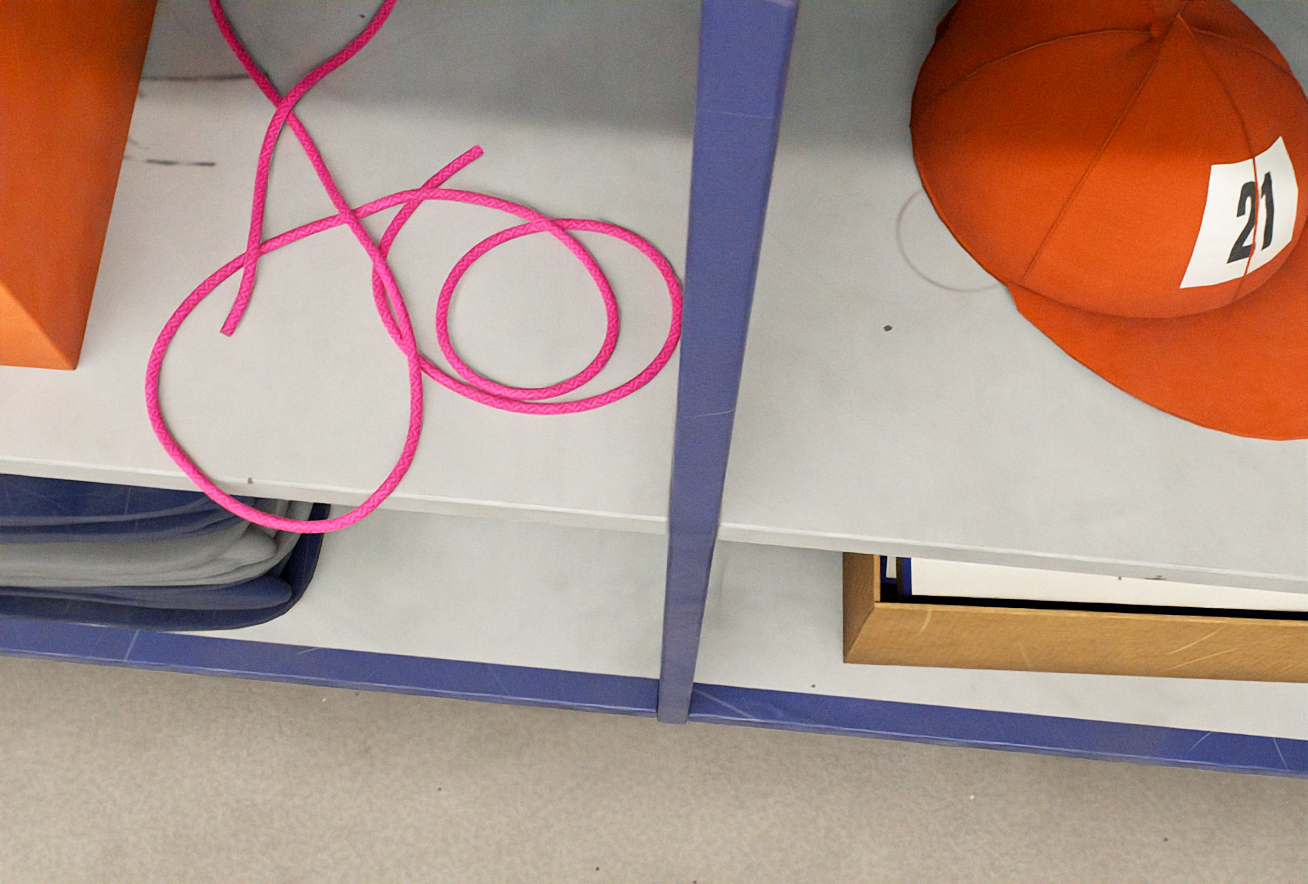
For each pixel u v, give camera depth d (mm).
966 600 887
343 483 604
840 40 698
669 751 1055
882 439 617
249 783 1039
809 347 634
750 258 386
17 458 605
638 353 630
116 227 648
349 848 1023
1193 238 592
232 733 1052
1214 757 953
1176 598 890
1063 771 1056
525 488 605
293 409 616
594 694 959
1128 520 606
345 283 640
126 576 870
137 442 608
